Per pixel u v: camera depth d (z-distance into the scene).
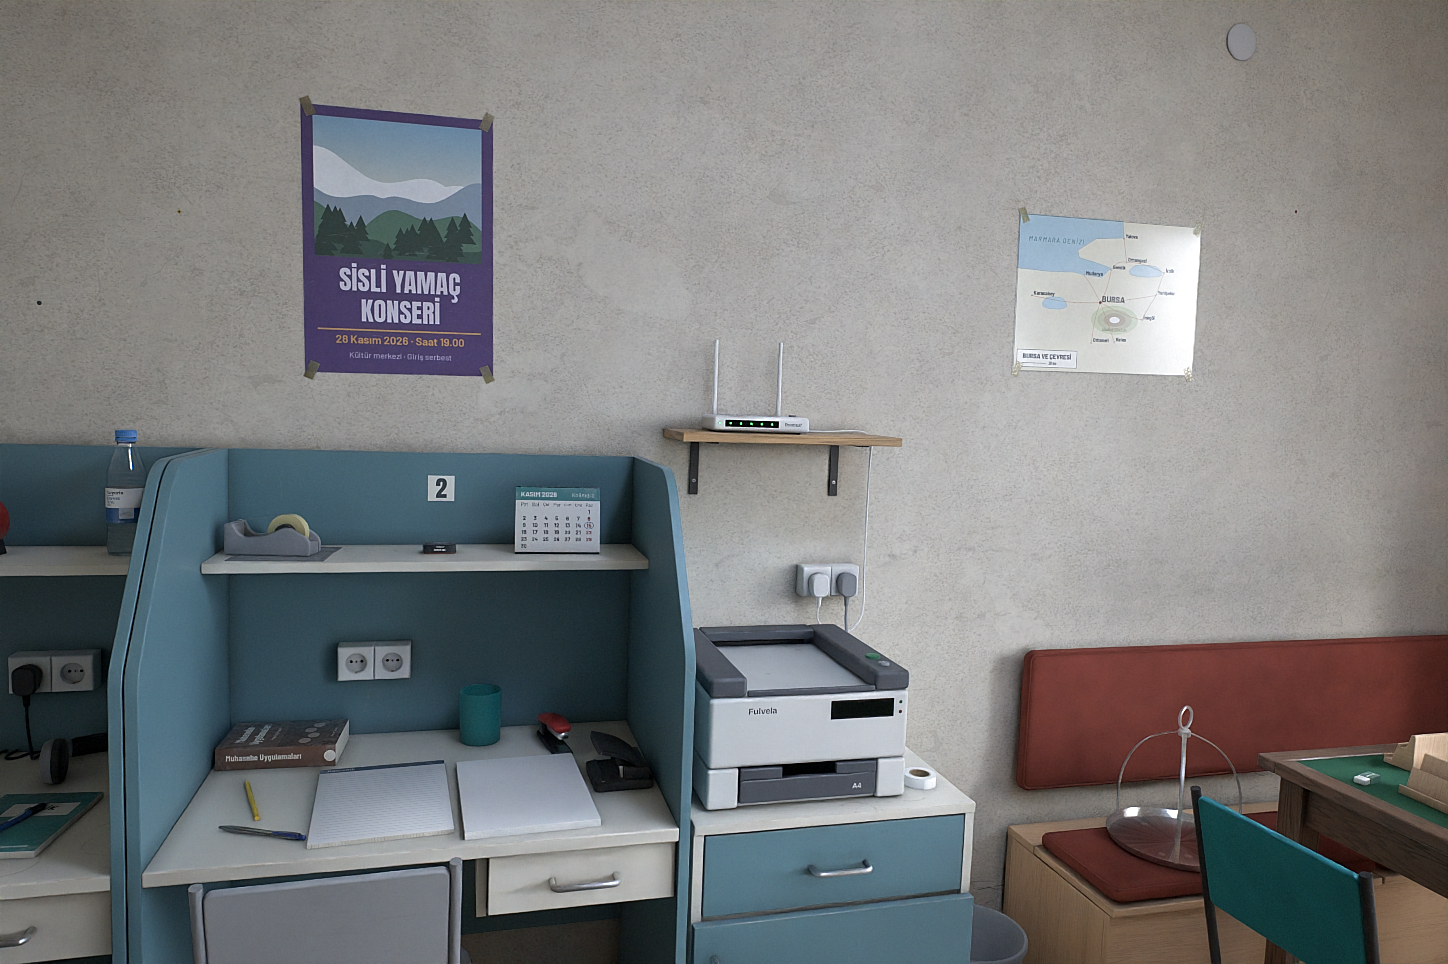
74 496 1.752
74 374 1.762
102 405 1.779
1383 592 2.625
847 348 2.152
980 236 2.212
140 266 1.774
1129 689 2.360
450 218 1.906
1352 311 2.509
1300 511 2.525
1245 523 2.482
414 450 1.930
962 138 2.178
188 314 1.802
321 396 1.875
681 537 1.636
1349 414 2.538
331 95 1.831
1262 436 2.471
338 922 1.227
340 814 1.543
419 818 1.539
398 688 1.934
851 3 2.081
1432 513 2.644
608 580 2.026
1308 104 2.414
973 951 2.252
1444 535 2.663
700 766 1.700
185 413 1.816
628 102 1.977
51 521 1.746
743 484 2.118
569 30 1.934
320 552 1.779
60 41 1.709
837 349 2.146
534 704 2.009
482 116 1.905
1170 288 2.356
